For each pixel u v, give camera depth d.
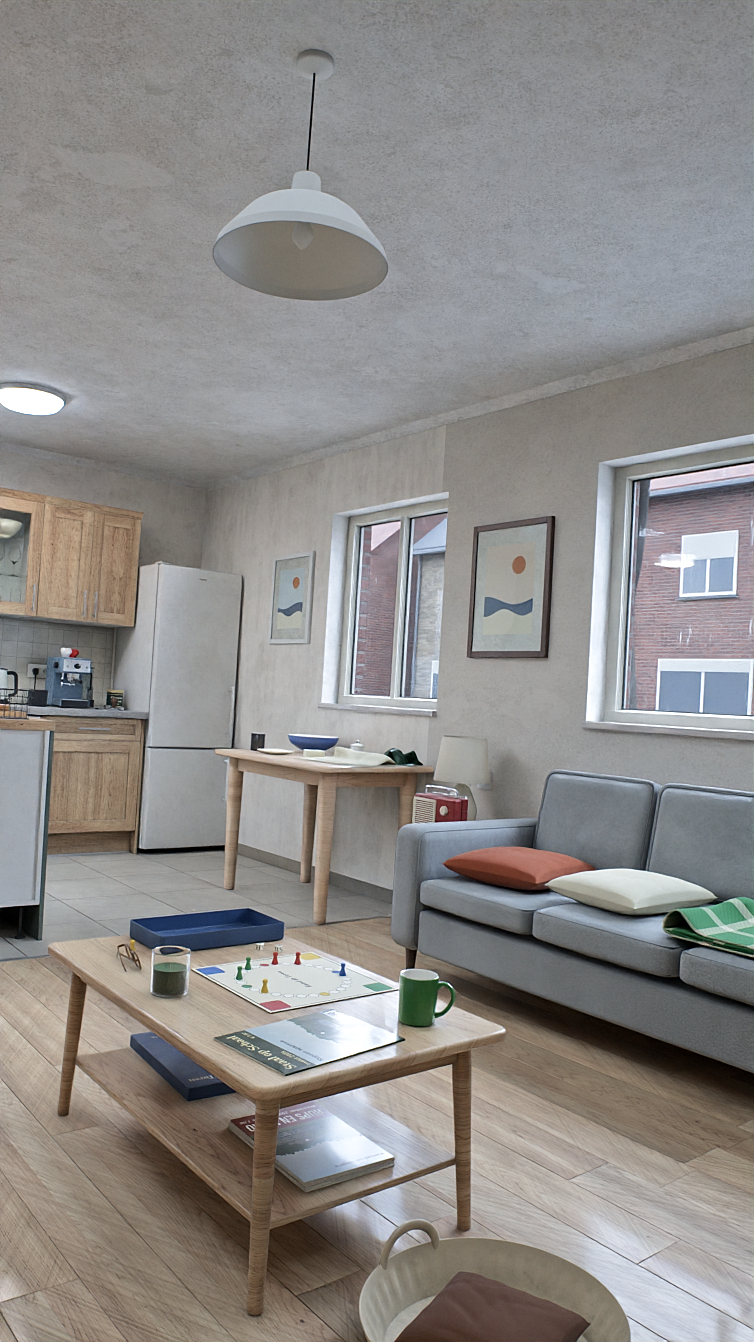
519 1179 2.094
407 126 2.384
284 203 1.963
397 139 2.445
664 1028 2.660
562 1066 2.798
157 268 3.307
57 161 2.628
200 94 2.292
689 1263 1.780
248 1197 1.682
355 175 2.634
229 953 2.315
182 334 3.931
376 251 2.154
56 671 5.840
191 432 5.454
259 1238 1.569
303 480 5.864
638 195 2.637
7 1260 1.659
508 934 3.195
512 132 2.380
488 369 4.139
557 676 4.178
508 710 4.395
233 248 2.180
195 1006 1.906
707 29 1.944
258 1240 1.569
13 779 3.746
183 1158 1.823
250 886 5.181
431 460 4.932
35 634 6.086
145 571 6.138
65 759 5.651
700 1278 1.730
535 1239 1.848
